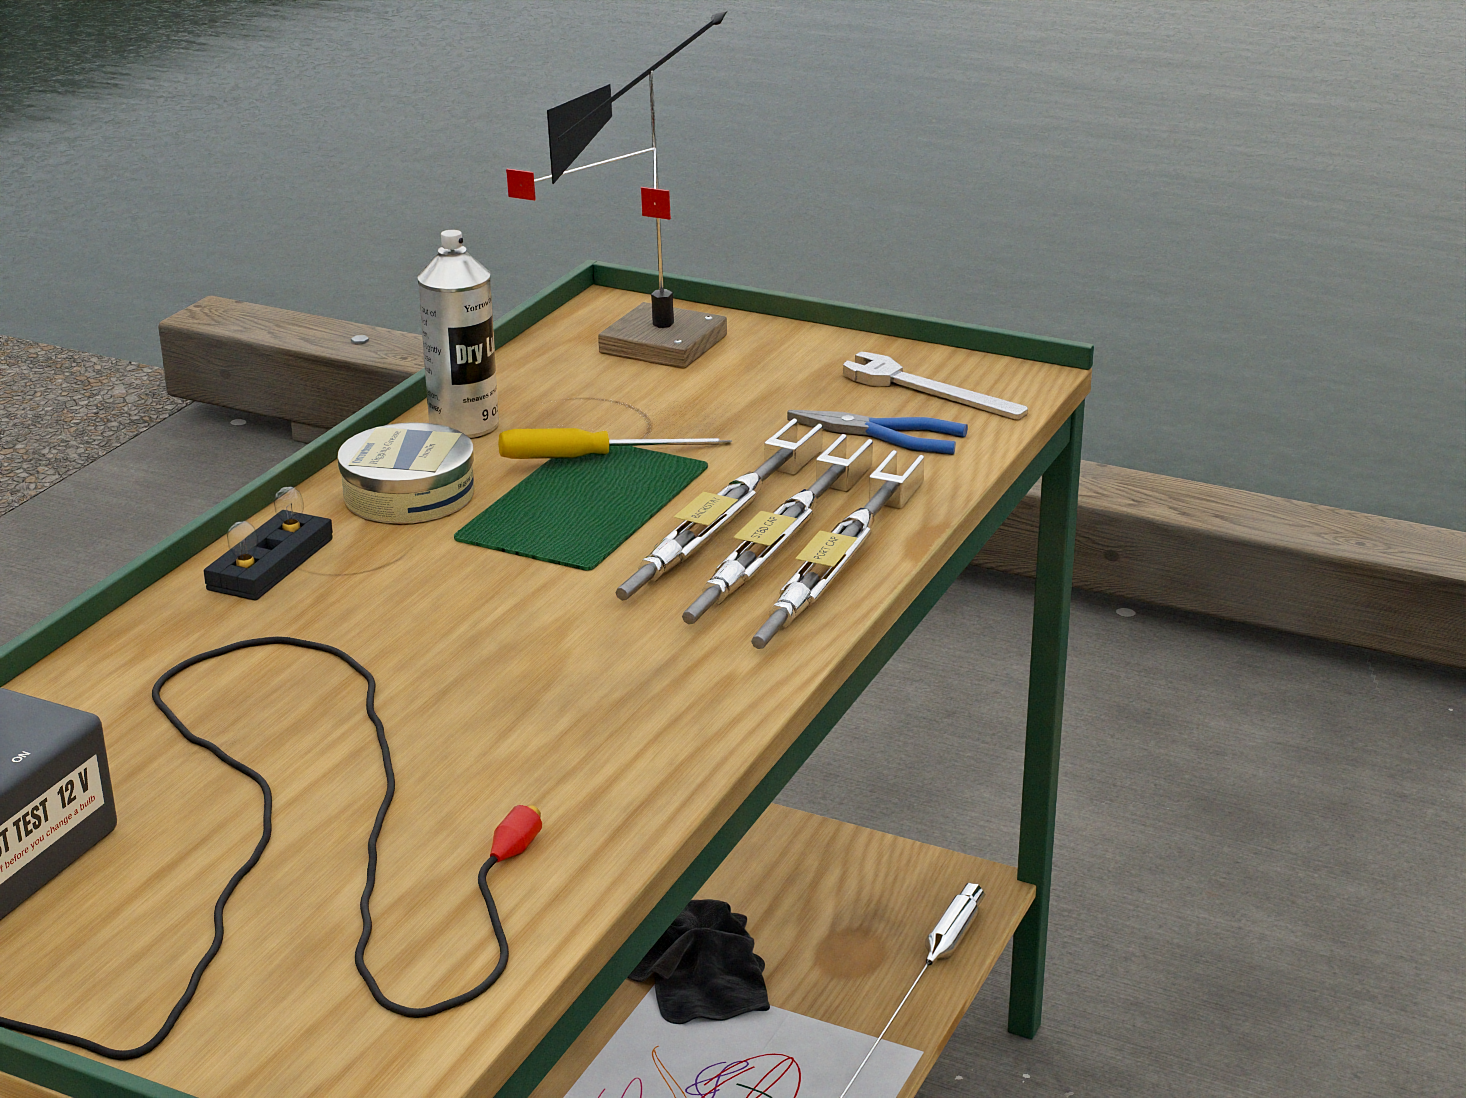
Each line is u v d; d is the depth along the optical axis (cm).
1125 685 336.2
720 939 242.9
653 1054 230.7
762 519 193.9
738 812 167.2
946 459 210.3
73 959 145.5
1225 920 285.8
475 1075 135.5
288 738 168.6
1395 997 272.2
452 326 209.3
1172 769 316.3
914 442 211.3
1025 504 351.2
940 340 234.3
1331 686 335.6
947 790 312.0
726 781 163.1
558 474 207.1
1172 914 286.9
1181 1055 263.2
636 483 205.4
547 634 182.1
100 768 154.8
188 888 152.2
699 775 163.9
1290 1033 266.5
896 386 225.2
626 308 244.1
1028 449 214.2
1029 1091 258.0
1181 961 278.6
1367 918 285.9
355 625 183.6
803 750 177.1
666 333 232.1
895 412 219.7
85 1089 132.9
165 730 169.7
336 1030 139.2
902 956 244.6
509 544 195.0
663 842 156.5
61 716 153.6
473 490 203.8
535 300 239.6
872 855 261.0
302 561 192.8
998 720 327.9
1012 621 353.4
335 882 152.7
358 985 143.0
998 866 259.0
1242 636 348.8
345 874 153.5
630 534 196.9
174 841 157.0
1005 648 346.1
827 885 256.0
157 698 172.7
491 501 203.3
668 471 207.5
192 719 171.1
